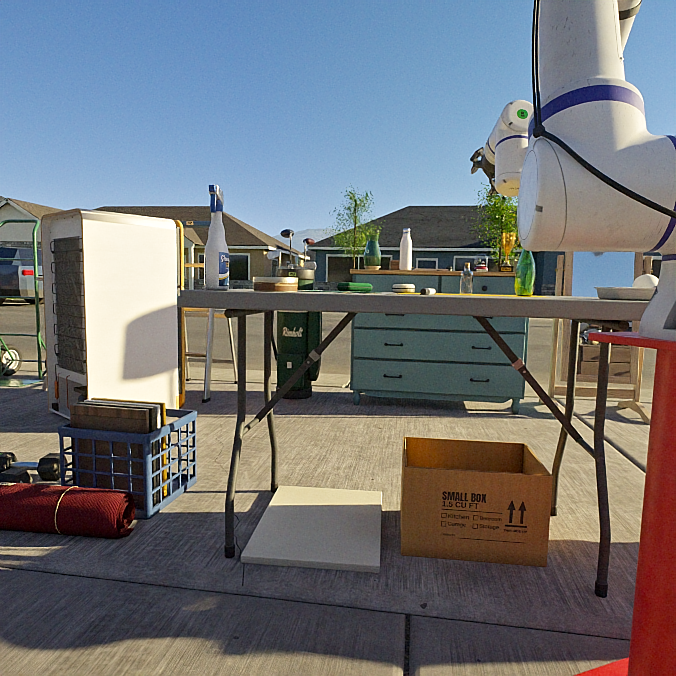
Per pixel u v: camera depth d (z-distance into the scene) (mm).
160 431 1669
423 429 2746
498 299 1176
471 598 1259
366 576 1345
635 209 659
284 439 2517
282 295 1252
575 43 747
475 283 3034
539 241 713
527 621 1183
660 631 741
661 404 737
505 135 1352
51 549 1446
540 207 690
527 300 1166
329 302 1236
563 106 709
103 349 2572
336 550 1431
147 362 2757
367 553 1419
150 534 1544
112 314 2590
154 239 2725
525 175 763
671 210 617
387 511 1736
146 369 2756
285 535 1510
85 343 2517
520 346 3032
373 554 1414
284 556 1394
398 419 2942
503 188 1357
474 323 3059
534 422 2940
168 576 1327
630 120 681
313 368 3390
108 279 2559
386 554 1458
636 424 2943
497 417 3036
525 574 1371
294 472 2078
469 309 1188
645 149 659
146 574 1334
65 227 2681
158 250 2747
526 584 1324
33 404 3112
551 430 2780
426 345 3116
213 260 1317
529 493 1390
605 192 658
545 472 1421
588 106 689
